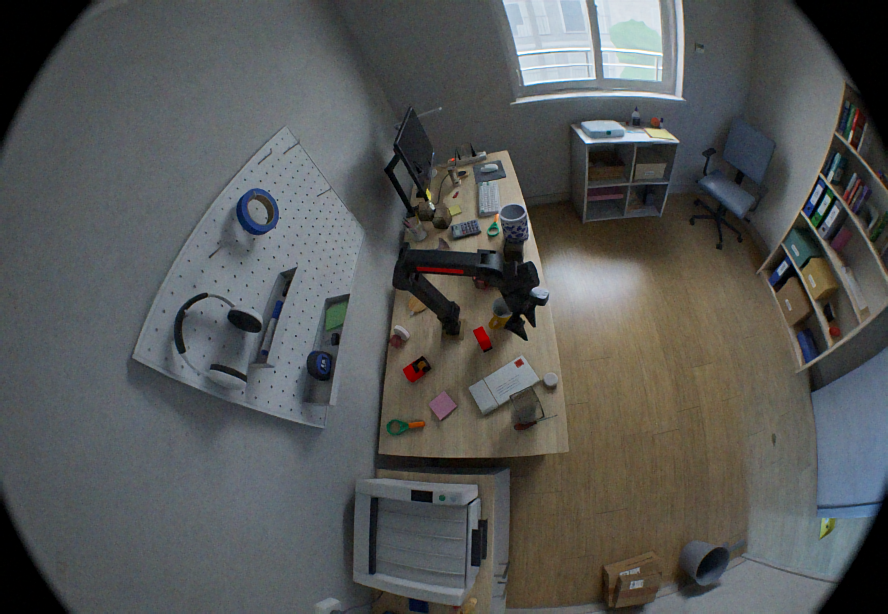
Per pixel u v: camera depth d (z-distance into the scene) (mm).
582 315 1654
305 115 725
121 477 174
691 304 1385
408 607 611
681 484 954
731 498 739
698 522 784
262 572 360
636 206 1820
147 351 276
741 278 1266
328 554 578
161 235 319
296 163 675
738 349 1108
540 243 2034
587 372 1480
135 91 154
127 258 250
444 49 1137
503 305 989
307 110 732
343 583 576
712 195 1248
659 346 1371
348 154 1007
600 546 974
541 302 673
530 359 915
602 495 1121
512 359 937
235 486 403
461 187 1511
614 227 1877
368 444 925
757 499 620
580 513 1116
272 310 582
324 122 835
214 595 218
